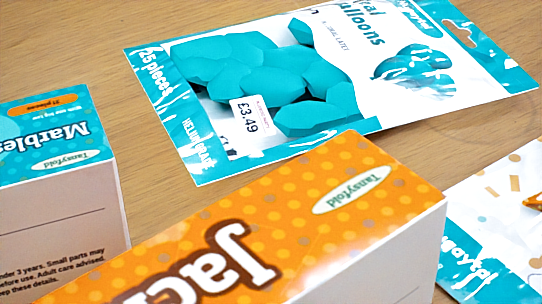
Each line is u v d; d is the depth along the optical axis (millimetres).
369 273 206
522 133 453
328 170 222
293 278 195
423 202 213
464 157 439
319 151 227
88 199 292
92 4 550
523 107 469
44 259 301
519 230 396
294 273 196
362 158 225
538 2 552
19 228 289
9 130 298
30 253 297
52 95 313
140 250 202
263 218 209
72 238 300
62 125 300
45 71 497
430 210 211
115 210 299
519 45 514
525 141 448
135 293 192
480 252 387
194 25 530
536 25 531
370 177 220
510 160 434
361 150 227
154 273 197
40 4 552
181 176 430
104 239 305
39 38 523
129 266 198
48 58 506
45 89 484
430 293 234
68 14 542
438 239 220
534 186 418
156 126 459
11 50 514
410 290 225
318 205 212
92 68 498
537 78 489
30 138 295
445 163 436
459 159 438
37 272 303
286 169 222
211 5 547
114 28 529
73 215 294
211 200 417
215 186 425
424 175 429
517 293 369
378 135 452
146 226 405
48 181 282
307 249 202
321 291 196
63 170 283
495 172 427
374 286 211
